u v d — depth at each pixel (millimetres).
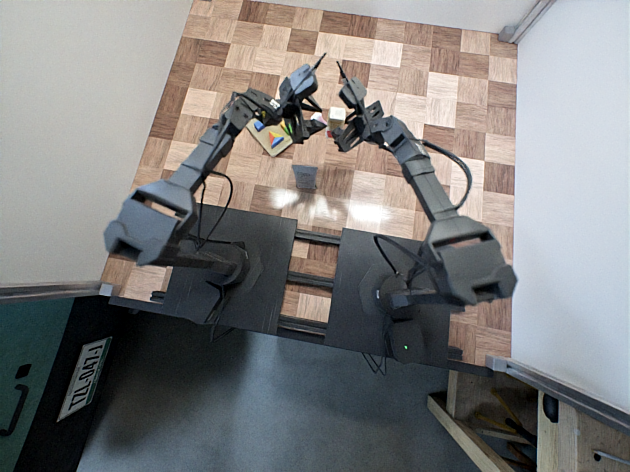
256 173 876
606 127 597
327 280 773
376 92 935
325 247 823
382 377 1477
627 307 500
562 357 606
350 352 1506
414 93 933
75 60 624
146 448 1417
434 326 738
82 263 737
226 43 984
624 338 496
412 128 905
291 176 873
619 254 528
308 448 1410
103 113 721
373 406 1448
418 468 1386
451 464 1389
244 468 1394
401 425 1428
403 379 1474
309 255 819
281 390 1469
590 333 556
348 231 796
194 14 1013
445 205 396
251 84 947
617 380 496
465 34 982
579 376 563
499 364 717
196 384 1479
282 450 1409
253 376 1485
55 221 642
